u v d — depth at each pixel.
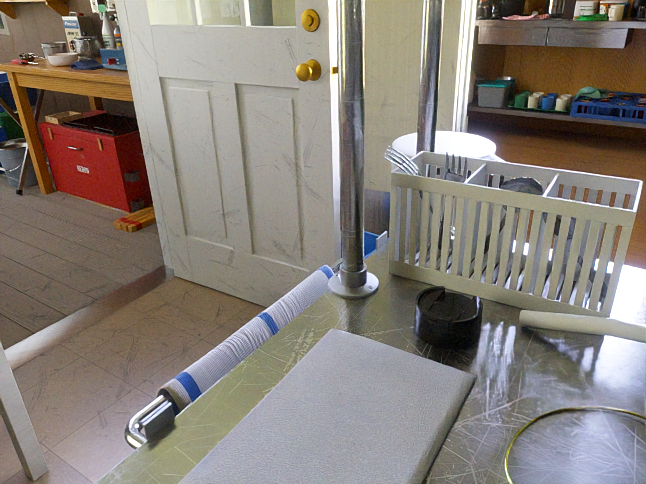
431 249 0.592
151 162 2.238
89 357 1.901
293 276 1.984
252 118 1.796
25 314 2.167
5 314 2.172
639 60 3.916
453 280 0.593
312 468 0.380
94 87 2.719
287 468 0.381
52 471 1.456
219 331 2.018
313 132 1.675
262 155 1.838
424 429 0.409
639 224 2.745
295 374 0.474
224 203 2.049
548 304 0.543
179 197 2.164
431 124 0.679
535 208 0.511
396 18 2.166
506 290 0.562
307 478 0.373
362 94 0.511
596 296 0.513
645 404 0.432
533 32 3.733
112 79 2.542
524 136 4.294
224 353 0.558
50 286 2.366
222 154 1.931
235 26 1.681
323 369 0.477
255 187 1.916
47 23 3.698
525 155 3.846
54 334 2.027
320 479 0.372
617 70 4.019
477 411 0.431
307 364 0.485
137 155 3.030
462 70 2.214
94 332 2.038
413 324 0.537
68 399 1.710
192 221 2.186
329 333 0.527
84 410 1.663
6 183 3.656
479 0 3.890
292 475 0.375
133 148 2.997
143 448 0.408
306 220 1.838
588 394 0.445
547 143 4.098
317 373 0.473
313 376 0.469
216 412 0.440
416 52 2.187
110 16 3.026
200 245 2.210
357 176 0.544
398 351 0.495
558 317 0.503
